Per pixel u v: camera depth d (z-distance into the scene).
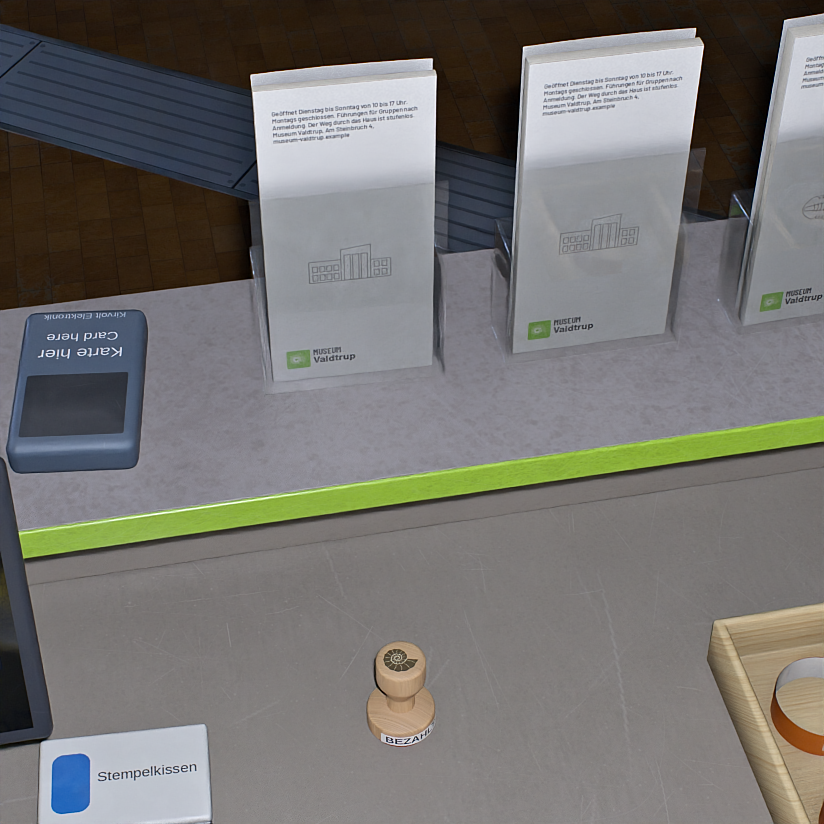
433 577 1.157
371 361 1.065
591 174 0.998
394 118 0.945
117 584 1.152
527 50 0.953
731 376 1.075
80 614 1.134
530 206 1.005
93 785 1.017
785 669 1.073
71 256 2.916
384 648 1.036
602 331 1.085
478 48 3.385
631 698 1.086
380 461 1.021
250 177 3.076
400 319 1.045
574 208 1.013
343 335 1.047
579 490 1.195
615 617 1.133
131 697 1.085
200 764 1.028
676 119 0.984
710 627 1.127
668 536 1.184
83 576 1.154
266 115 0.930
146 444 1.030
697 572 1.161
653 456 1.043
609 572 1.161
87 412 1.016
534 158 0.982
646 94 0.967
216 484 1.007
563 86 0.952
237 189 3.052
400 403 1.056
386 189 0.977
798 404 1.057
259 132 0.937
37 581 1.148
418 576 1.158
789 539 1.182
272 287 1.012
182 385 1.068
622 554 1.172
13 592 0.897
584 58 0.943
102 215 2.998
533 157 0.982
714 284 1.139
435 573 1.160
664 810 1.027
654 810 1.027
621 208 1.020
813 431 1.056
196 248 2.933
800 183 1.032
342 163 0.960
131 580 1.155
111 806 1.007
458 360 1.085
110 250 2.928
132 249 2.930
